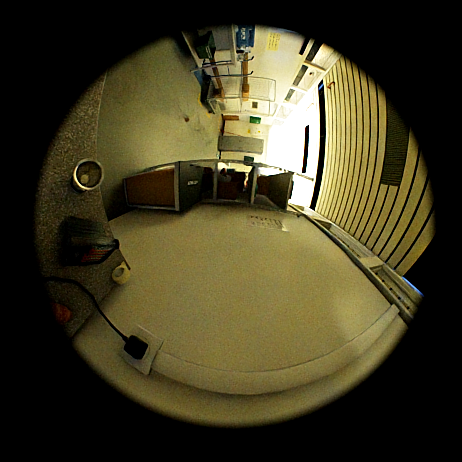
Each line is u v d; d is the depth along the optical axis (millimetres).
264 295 240
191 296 216
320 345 77
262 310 198
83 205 58
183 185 614
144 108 361
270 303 215
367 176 411
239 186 1393
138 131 478
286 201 940
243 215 823
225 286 264
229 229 585
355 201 639
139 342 56
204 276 286
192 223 605
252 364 76
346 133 481
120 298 124
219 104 1872
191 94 783
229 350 104
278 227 676
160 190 616
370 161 320
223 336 133
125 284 167
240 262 361
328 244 514
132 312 113
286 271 325
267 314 186
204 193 1677
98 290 74
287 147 2669
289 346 100
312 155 1437
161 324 123
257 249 441
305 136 1501
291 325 147
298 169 2137
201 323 155
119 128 277
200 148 2039
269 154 3505
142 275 222
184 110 912
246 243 476
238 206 1063
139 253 300
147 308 142
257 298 232
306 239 558
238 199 1414
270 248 454
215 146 2998
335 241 529
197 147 1886
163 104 522
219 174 982
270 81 727
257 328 153
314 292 226
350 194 709
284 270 330
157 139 787
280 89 889
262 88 996
